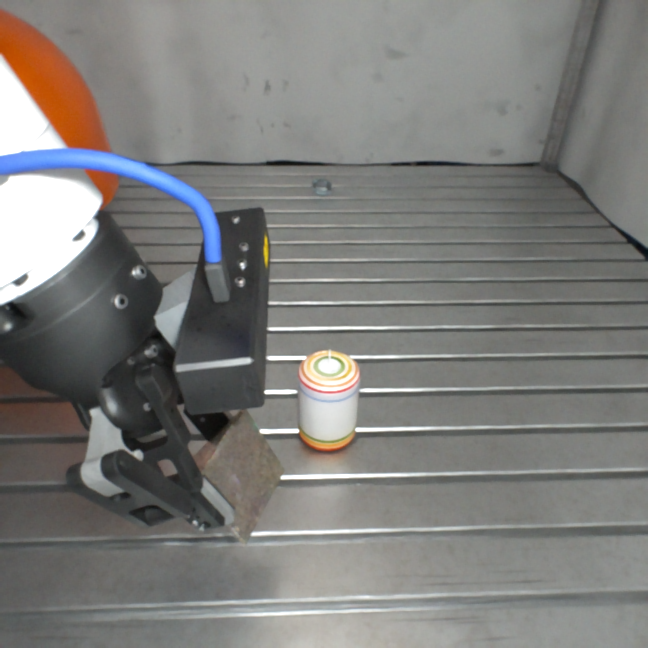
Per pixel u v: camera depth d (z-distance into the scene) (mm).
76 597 368
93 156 183
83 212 218
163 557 392
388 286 686
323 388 430
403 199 907
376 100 966
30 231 202
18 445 471
